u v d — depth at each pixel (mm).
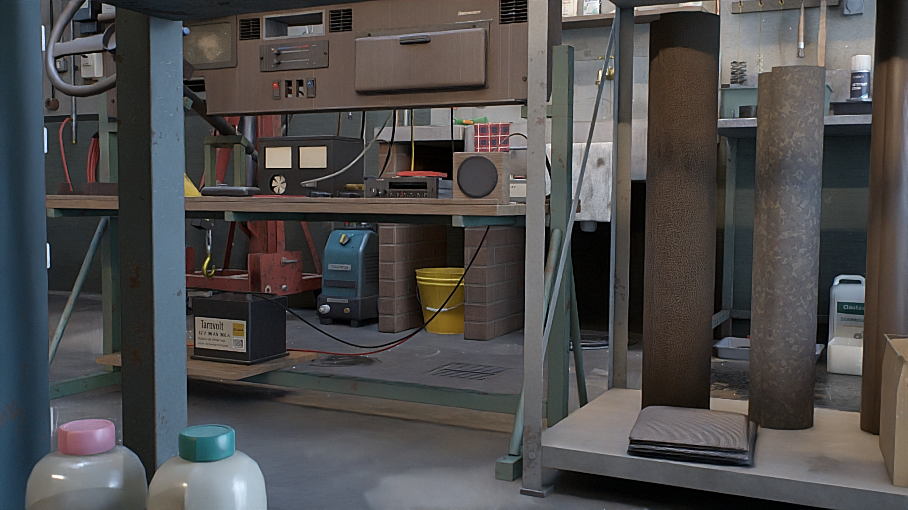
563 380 2094
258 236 4429
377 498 1730
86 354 3260
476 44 2081
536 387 1735
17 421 816
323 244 4543
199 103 2521
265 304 2489
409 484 1816
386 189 2040
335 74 2285
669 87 1905
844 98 3433
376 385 2320
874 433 1841
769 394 1880
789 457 1674
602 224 3896
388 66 2185
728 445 1637
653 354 1955
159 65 767
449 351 3381
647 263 1990
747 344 3442
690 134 1900
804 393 1874
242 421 2311
